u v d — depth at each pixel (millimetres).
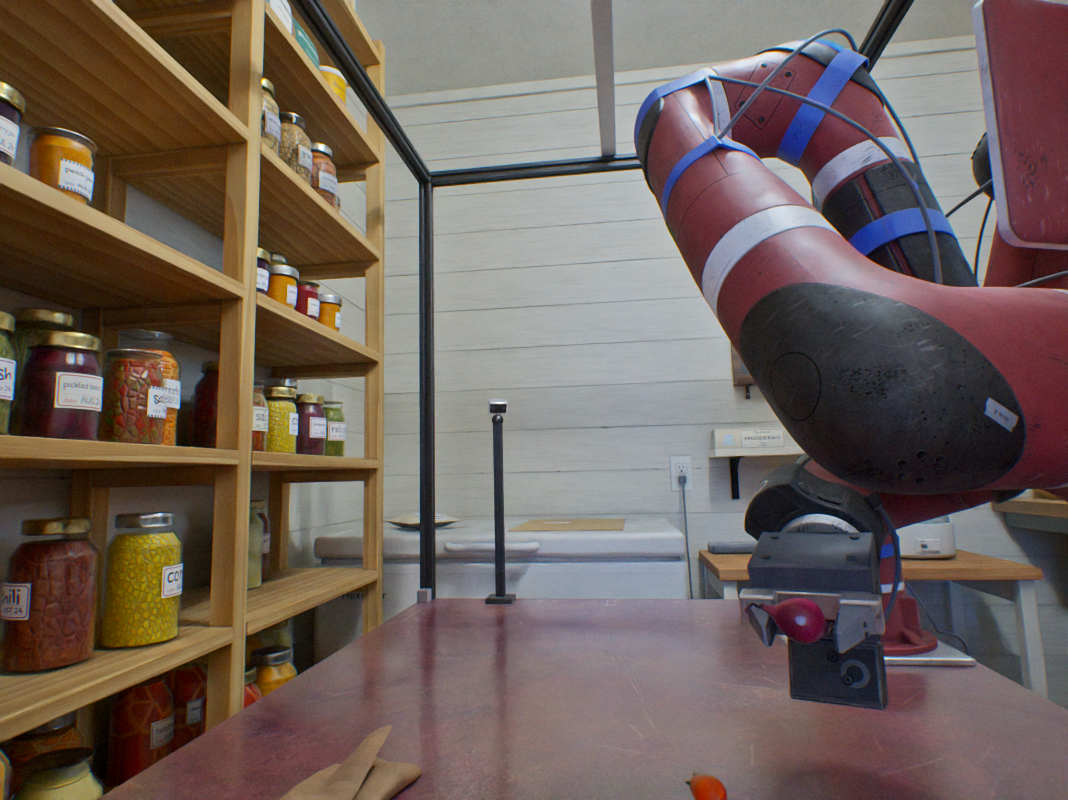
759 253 471
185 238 1402
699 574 2189
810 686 519
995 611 2050
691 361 2280
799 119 669
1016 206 399
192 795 603
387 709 817
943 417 368
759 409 2227
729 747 679
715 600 1461
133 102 975
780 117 673
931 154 2251
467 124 2511
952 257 589
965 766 623
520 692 869
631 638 1141
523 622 1286
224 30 1170
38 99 963
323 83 1396
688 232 551
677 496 2230
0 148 681
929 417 369
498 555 1516
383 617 1681
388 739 722
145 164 1120
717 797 544
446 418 2379
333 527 2062
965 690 835
